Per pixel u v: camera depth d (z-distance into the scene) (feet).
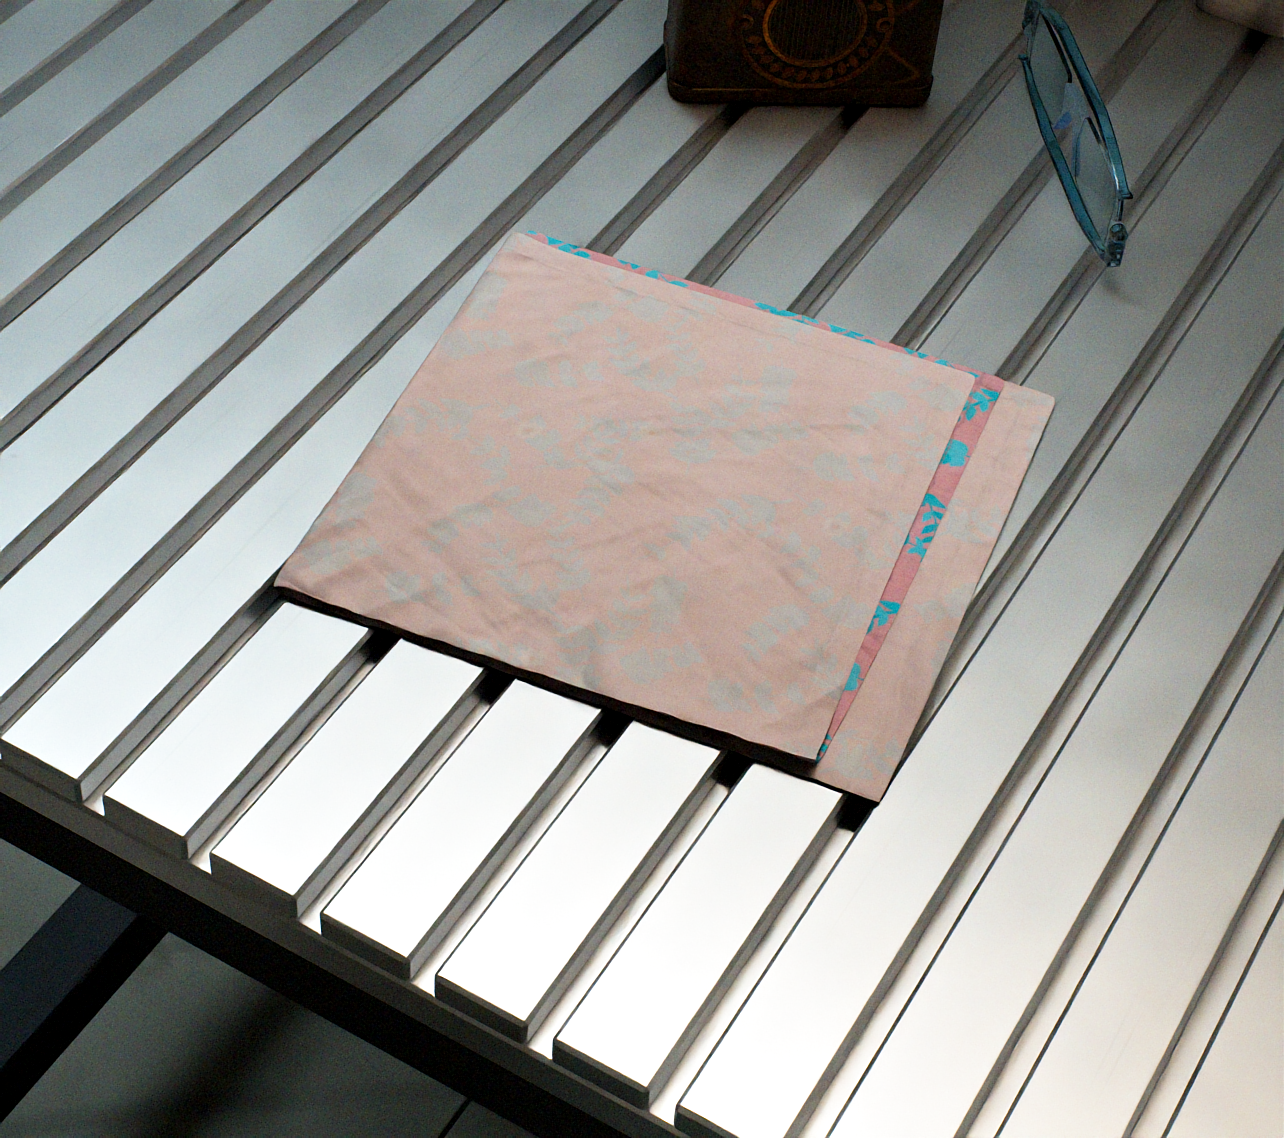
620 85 3.363
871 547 2.782
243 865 2.458
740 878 2.481
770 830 2.524
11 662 2.618
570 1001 2.419
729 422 2.906
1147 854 2.580
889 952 2.431
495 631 2.665
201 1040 5.776
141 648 2.641
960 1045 2.364
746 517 2.803
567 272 3.072
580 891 2.460
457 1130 5.654
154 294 3.038
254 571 2.725
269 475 2.826
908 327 3.073
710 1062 2.336
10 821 2.723
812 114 3.343
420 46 3.398
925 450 2.893
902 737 2.607
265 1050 5.768
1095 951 2.452
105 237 3.137
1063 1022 2.388
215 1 3.442
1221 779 2.602
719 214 3.188
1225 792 2.591
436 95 3.325
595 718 2.612
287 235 3.112
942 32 3.489
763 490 2.834
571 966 2.405
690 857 2.495
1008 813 2.606
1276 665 2.716
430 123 3.283
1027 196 3.313
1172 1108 2.376
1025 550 2.868
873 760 2.584
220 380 2.930
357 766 2.550
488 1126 5.666
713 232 3.163
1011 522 2.842
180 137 3.233
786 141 3.300
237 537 2.758
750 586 2.731
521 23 3.447
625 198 3.200
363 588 2.696
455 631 2.662
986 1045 2.365
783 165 3.265
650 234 3.154
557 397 2.919
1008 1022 2.384
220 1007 5.839
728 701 2.616
